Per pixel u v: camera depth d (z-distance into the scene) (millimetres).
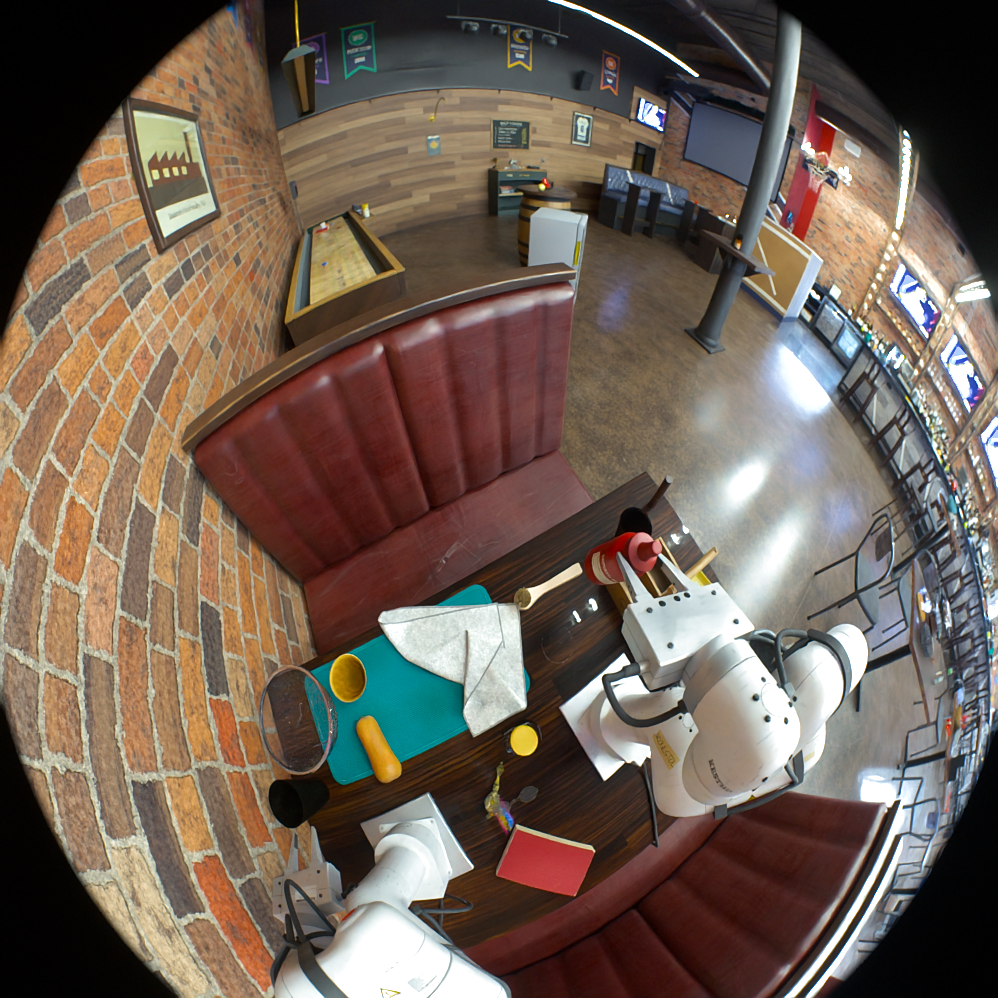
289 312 1311
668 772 291
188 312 498
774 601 1408
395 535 1082
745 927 188
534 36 1657
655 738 326
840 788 725
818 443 2113
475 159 3780
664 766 298
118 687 145
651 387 2181
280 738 506
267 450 611
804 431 2165
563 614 667
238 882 162
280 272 1804
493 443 1031
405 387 732
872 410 2289
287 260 2147
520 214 2675
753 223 1402
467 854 434
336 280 1547
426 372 732
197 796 203
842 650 154
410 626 642
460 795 494
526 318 762
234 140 556
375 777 498
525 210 2574
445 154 3495
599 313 2688
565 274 745
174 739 220
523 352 837
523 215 2636
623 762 510
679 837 611
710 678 194
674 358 2414
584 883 395
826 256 2806
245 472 607
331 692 569
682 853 579
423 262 3333
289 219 2495
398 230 4341
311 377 591
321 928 157
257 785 358
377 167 3176
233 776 310
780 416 2212
